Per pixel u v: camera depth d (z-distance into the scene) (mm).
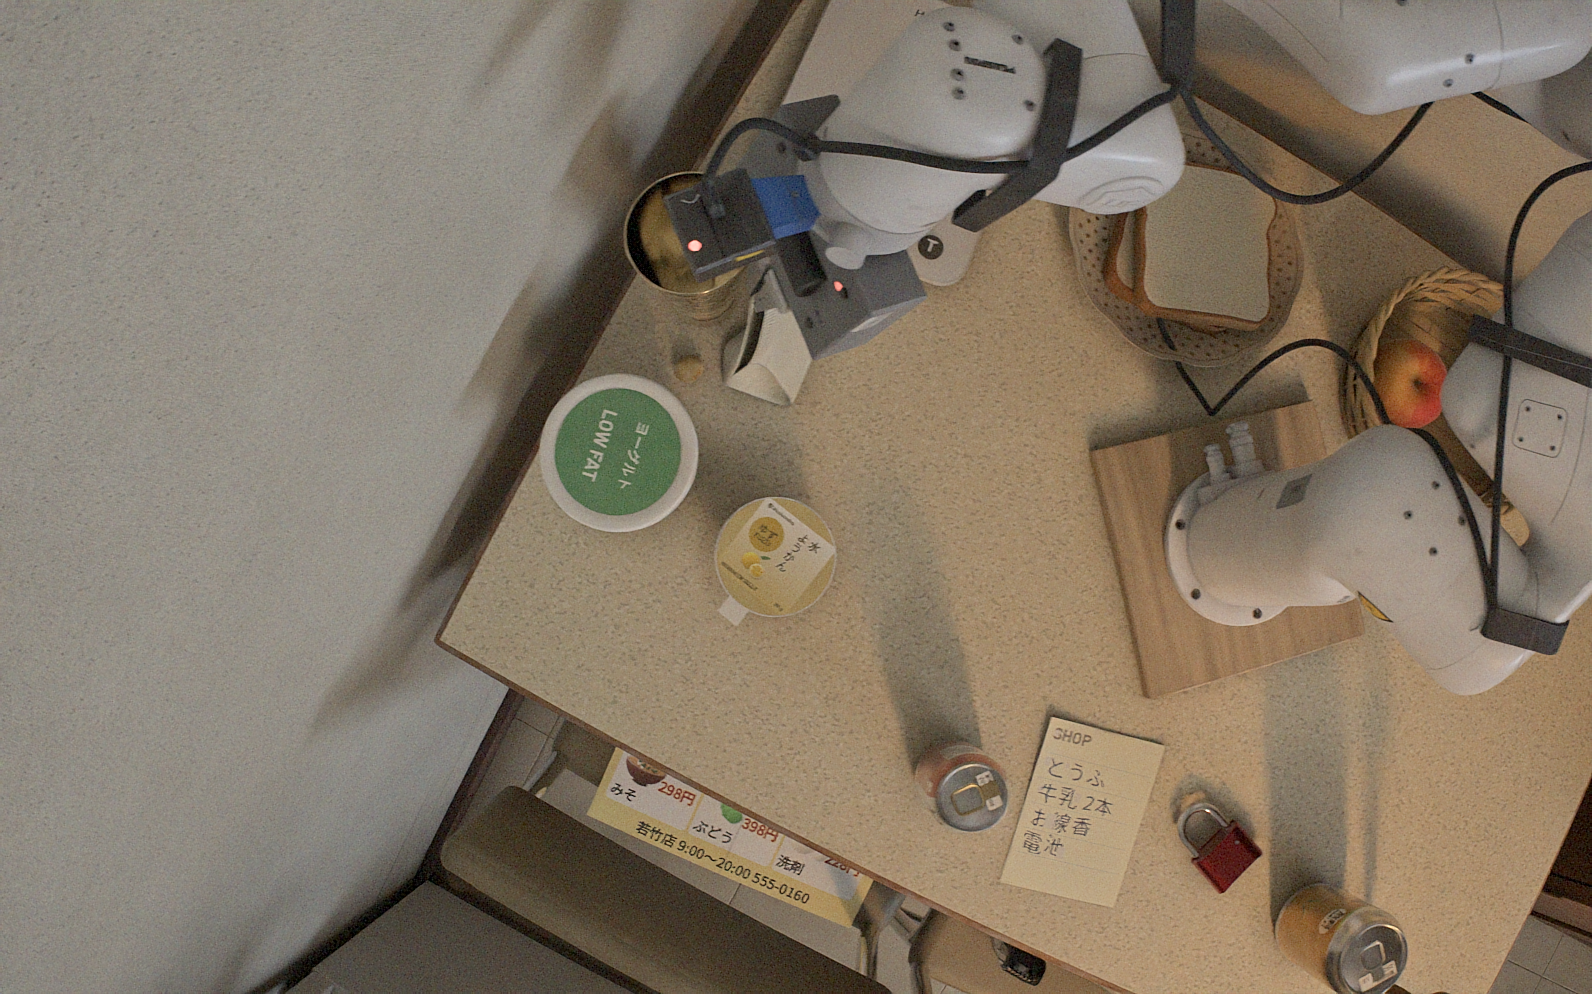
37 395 362
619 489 808
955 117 473
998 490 920
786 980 871
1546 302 552
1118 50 505
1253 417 909
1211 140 547
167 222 392
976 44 479
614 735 907
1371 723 906
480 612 914
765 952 904
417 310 672
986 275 933
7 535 378
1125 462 906
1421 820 900
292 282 512
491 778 1633
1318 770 904
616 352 928
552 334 963
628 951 805
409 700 1096
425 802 1397
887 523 919
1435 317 927
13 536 383
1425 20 467
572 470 809
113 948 630
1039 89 487
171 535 511
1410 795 902
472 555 1069
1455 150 852
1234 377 927
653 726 907
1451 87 494
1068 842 900
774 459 922
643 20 762
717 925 909
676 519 919
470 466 930
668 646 912
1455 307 911
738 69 1067
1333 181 940
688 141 1043
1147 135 502
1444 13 465
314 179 482
